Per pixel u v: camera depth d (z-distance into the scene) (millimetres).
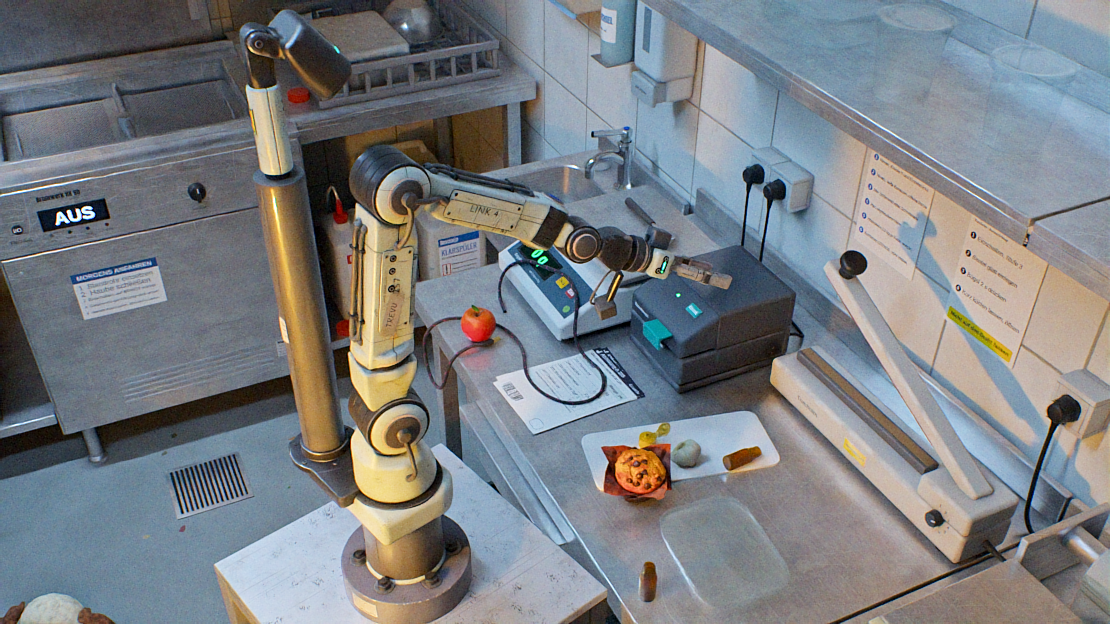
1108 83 1283
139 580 2612
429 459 1270
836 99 1323
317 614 1376
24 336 3096
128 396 2819
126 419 3084
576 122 2745
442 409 2191
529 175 2498
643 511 1564
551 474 1624
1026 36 1404
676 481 1613
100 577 2619
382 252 1093
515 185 1196
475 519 1510
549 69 2809
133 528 2748
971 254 1596
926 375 1725
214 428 3055
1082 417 1429
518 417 1728
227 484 2874
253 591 1405
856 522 1549
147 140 2535
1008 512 1453
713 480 1616
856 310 1568
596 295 1857
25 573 2628
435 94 2788
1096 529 1399
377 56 2745
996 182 1154
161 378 2833
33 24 2811
